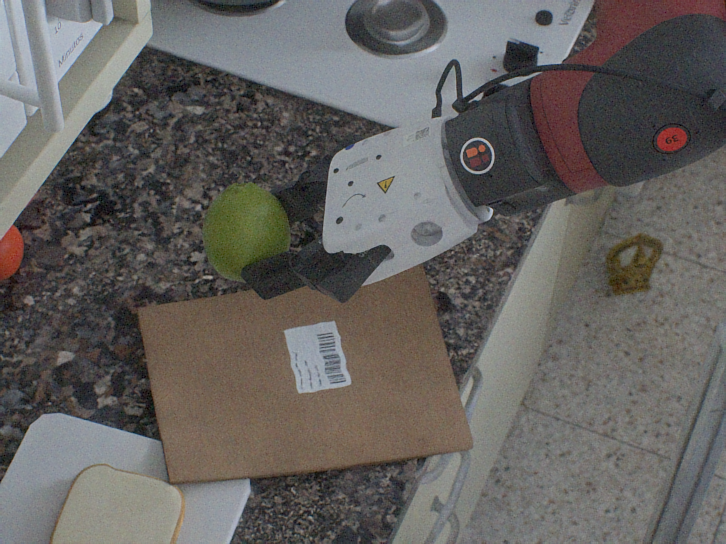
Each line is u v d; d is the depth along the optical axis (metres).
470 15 1.829
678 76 0.988
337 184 1.122
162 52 1.787
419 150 1.091
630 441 2.559
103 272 1.597
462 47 1.797
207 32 1.799
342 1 1.837
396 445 1.477
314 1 1.835
